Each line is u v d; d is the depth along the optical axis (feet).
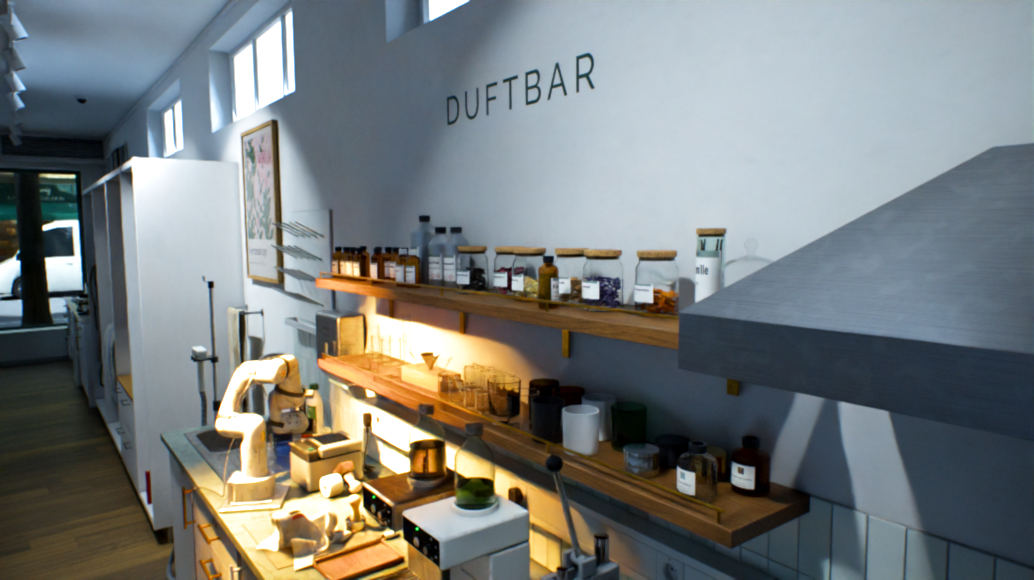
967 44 3.144
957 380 1.896
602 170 5.138
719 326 2.535
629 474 4.038
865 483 3.652
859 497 3.683
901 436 3.487
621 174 4.980
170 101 20.646
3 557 12.562
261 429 7.390
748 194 4.129
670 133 4.588
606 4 5.001
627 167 4.928
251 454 7.354
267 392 12.704
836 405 3.758
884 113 3.460
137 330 14.243
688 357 2.662
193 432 10.072
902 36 3.369
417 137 7.442
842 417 3.734
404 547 6.375
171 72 18.250
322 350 9.092
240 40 14.129
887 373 2.050
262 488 7.364
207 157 15.477
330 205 9.613
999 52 3.045
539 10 5.627
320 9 9.481
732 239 4.240
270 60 13.014
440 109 7.010
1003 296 1.941
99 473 16.899
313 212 10.048
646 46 4.714
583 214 5.340
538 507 5.641
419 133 7.400
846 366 2.151
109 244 16.370
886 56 3.436
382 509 5.225
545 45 5.592
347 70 8.857
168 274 12.761
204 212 13.069
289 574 5.895
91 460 17.871
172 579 11.548
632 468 4.179
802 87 3.808
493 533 4.747
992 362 1.825
